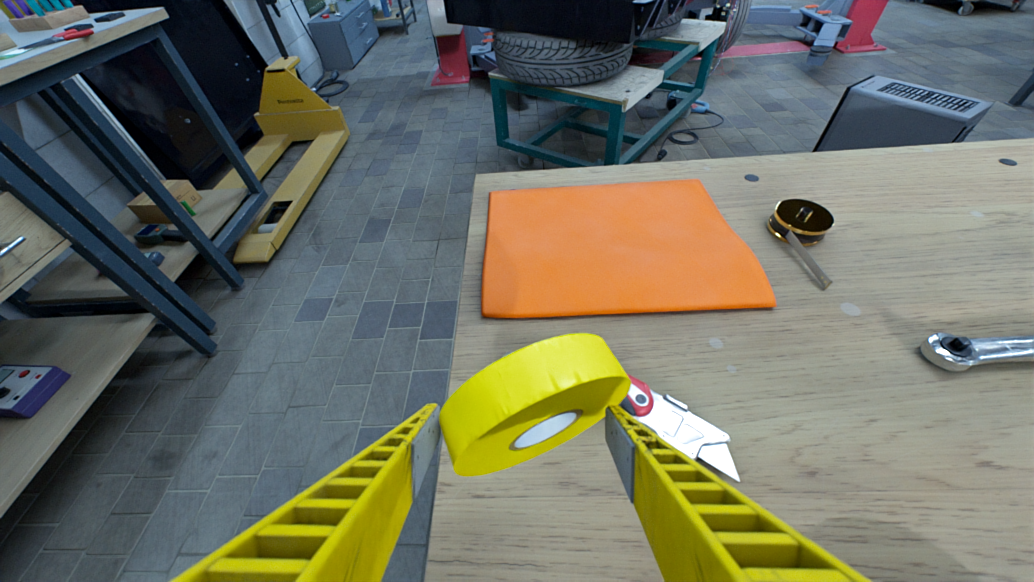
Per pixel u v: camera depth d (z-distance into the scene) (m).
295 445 1.094
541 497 0.235
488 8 1.471
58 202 0.974
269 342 1.358
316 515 0.082
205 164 1.977
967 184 0.411
